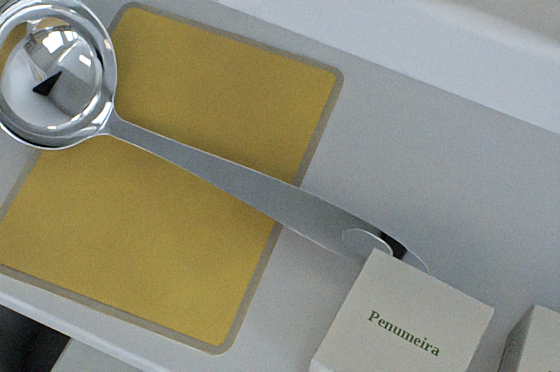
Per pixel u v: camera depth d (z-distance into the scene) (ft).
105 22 1.842
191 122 1.729
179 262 1.591
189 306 1.554
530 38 0.464
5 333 3.020
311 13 0.518
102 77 1.729
